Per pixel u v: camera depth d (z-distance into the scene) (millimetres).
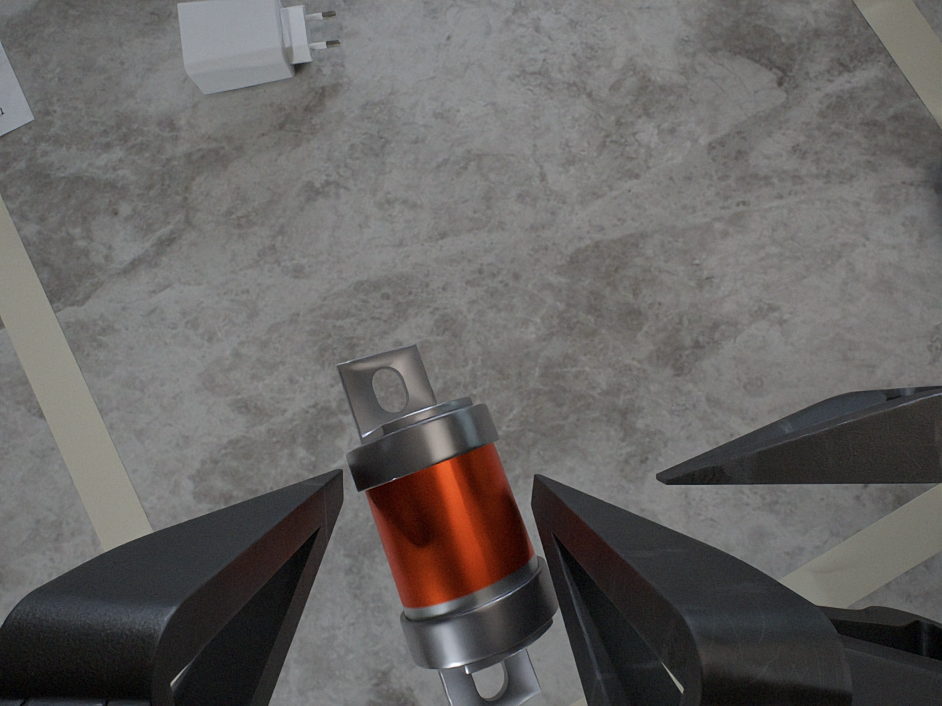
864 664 109
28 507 315
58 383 321
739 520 302
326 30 337
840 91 323
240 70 316
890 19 326
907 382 306
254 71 319
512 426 310
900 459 110
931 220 314
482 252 321
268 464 313
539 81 329
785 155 320
